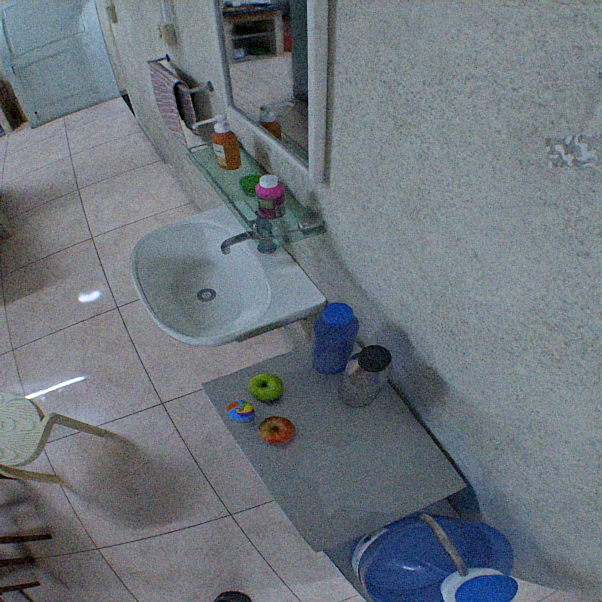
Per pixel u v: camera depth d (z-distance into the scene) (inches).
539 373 16.59
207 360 69.55
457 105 12.24
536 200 12.04
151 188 93.64
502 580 14.44
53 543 50.02
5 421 45.95
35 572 45.56
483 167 13.36
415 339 26.99
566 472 17.02
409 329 27.04
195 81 37.41
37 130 119.32
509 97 9.97
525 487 21.70
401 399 35.61
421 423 34.02
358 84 16.21
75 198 93.52
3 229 84.06
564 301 13.31
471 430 25.72
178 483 58.04
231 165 33.37
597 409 13.63
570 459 16.41
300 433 32.60
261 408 33.80
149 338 71.86
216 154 32.69
